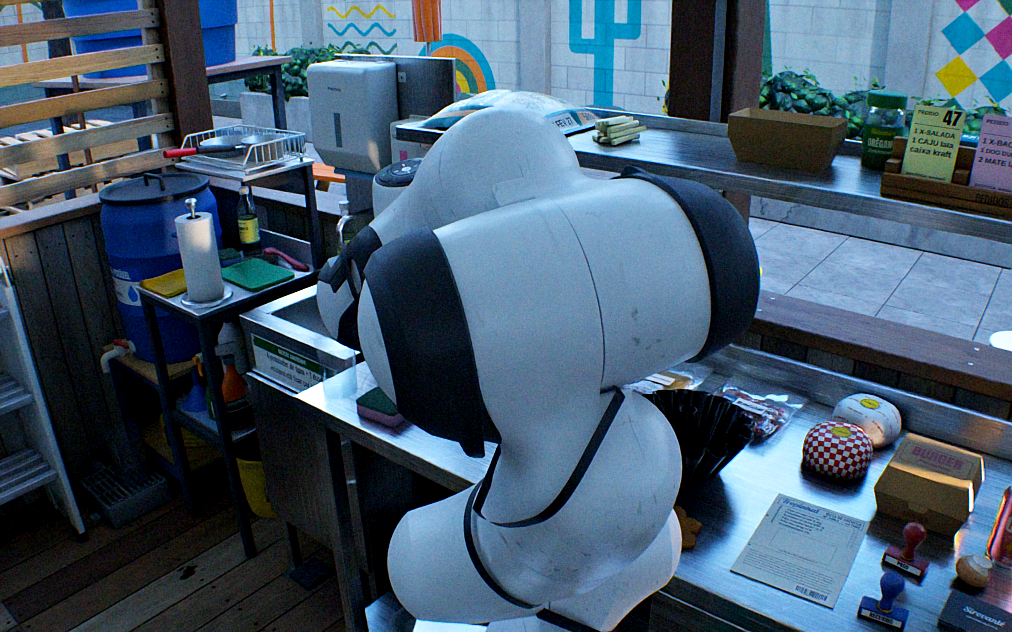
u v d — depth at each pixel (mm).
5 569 2281
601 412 405
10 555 2343
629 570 628
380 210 812
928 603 964
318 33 8773
